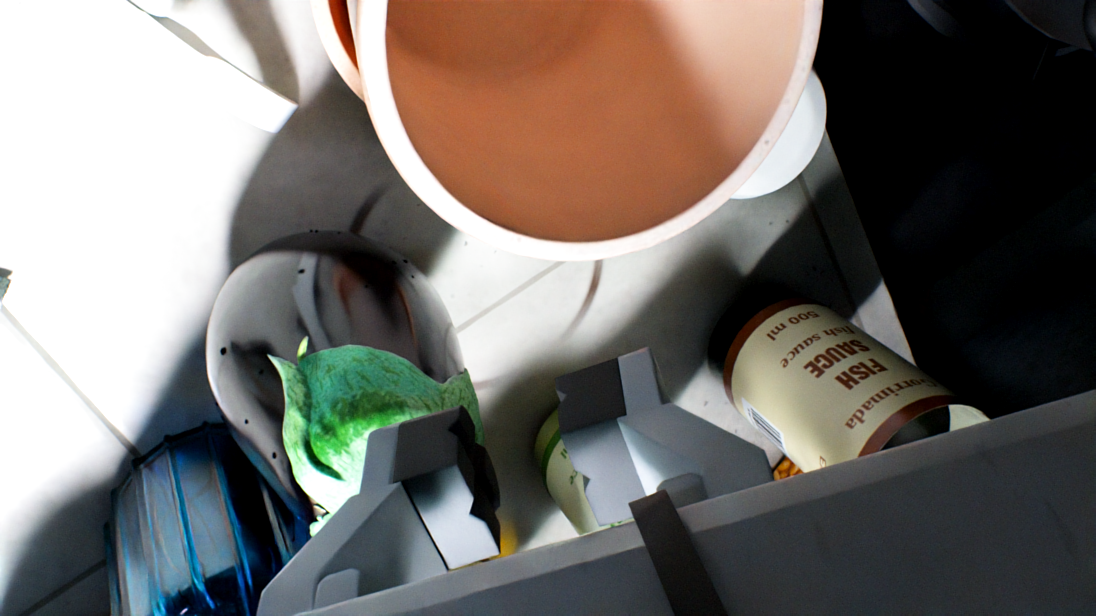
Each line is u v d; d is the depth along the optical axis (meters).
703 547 0.119
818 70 0.548
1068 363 0.725
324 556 0.152
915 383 0.453
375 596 0.131
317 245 0.407
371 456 0.170
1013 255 0.762
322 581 0.148
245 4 0.418
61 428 0.456
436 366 0.371
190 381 0.468
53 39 0.400
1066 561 0.103
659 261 0.523
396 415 0.343
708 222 0.524
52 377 0.447
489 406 0.522
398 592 0.130
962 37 0.562
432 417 0.174
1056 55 0.590
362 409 0.343
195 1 0.412
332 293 0.382
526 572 0.125
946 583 0.106
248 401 0.374
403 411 0.344
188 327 0.458
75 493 0.469
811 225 0.545
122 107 0.417
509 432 0.531
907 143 0.580
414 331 0.378
